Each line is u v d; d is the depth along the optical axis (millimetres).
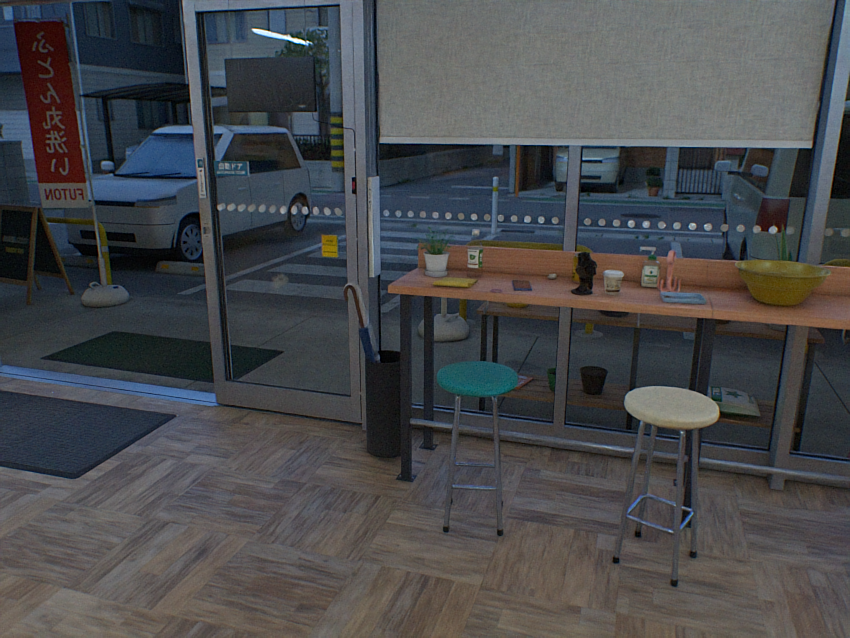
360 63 3109
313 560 2528
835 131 2615
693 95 2791
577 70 2900
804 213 2834
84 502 2910
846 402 3990
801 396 3185
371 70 3192
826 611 2271
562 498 2954
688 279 2865
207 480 3093
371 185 3253
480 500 2936
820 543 2641
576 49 2881
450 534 2691
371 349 3246
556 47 2903
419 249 3195
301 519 2790
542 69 2941
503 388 2516
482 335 3587
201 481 3084
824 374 4446
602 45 2847
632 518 2453
